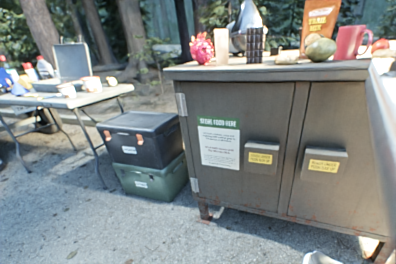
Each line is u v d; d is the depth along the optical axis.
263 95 0.792
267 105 0.807
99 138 2.741
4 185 1.896
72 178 1.936
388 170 0.190
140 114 1.539
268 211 1.111
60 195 1.724
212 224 1.359
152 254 1.194
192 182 1.185
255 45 0.790
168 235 1.302
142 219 1.434
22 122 2.633
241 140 0.930
